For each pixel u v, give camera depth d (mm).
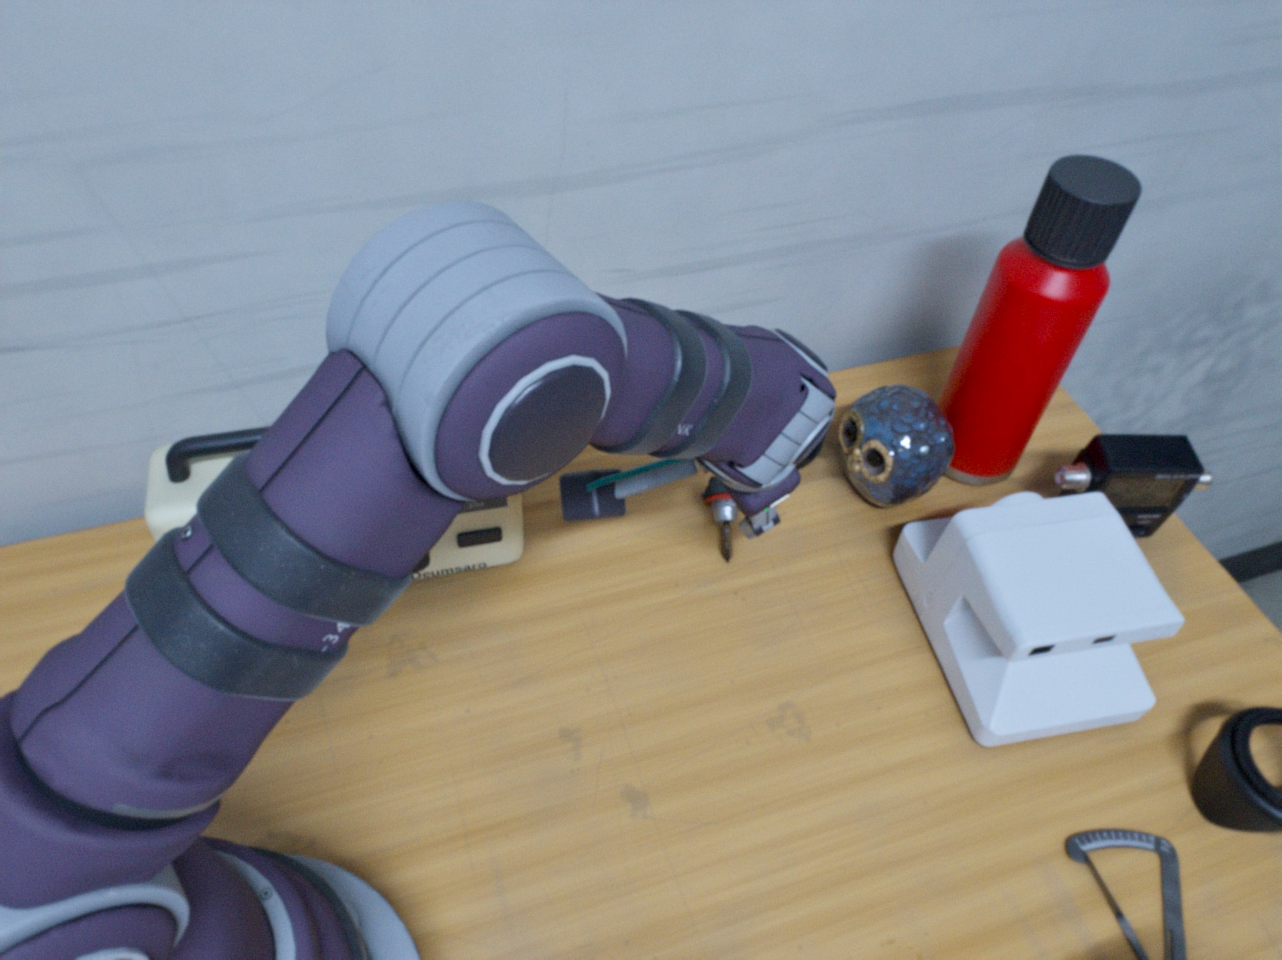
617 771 552
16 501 632
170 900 253
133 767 218
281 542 212
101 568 625
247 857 365
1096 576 547
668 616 623
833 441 733
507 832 526
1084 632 525
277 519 212
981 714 562
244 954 306
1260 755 579
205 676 216
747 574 648
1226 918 516
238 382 620
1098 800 556
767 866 521
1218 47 687
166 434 632
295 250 564
